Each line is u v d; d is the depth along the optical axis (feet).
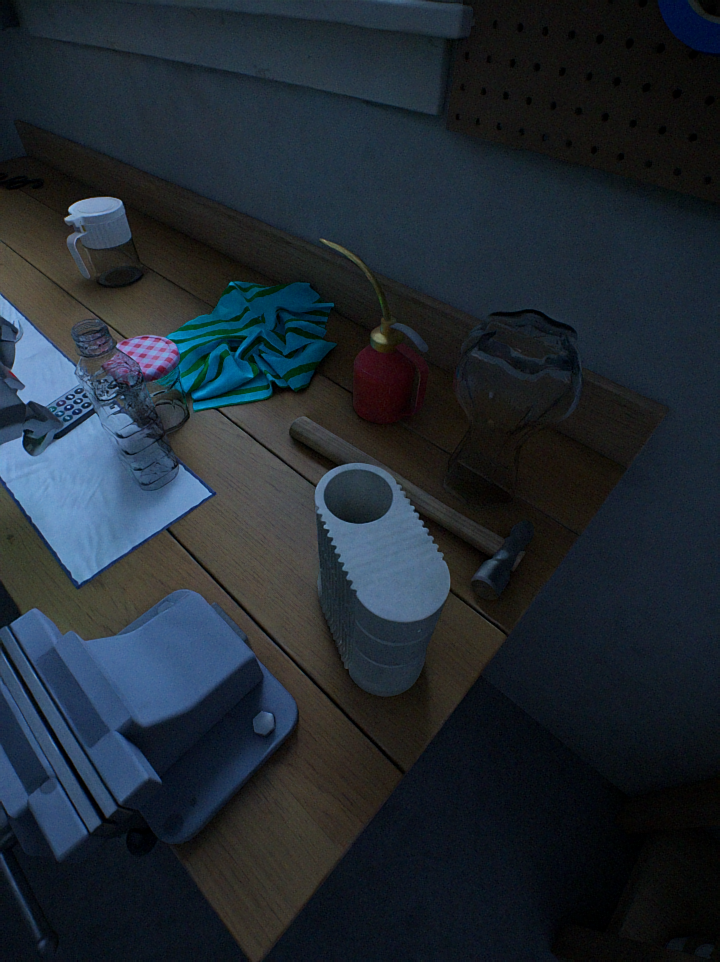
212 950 2.847
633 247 1.486
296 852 1.042
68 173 3.951
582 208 1.526
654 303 1.536
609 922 2.773
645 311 1.569
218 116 2.448
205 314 2.519
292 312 2.494
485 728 3.766
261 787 1.124
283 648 1.357
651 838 3.005
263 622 1.401
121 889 3.027
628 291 1.572
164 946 2.849
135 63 2.663
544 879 3.129
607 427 1.811
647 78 1.169
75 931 2.872
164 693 1.003
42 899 2.967
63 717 0.851
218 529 1.614
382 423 1.975
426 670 1.322
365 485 1.202
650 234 1.433
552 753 3.653
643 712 2.779
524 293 1.840
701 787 2.639
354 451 1.765
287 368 2.082
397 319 2.266
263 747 1.141
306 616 1.418
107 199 2.541
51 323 2.432
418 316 2.164
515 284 1.845
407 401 1.946
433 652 1.356
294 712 1.197
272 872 1.017
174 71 2.480
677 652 2.323
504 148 1.585
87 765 0.795
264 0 1.717
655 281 1.497
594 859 3.205
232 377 2.053
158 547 1.560
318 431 1.827
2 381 1.346
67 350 2.276
